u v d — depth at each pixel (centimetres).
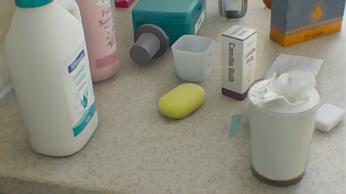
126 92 80.8
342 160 63.2
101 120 74.3
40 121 63.6
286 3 86.4
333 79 80.5
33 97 61.5
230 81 75.8
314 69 82.7
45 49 57.8
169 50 93.1
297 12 88.0
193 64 79.6
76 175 63.8
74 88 63.2
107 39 81.0
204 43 83.5
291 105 52.9
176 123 72.4
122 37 99.4
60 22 59.8
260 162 58.8
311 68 83.1
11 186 65.7
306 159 59.3
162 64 88.5
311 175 61.1
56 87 60.6
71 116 64.0
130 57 85.8
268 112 53.3
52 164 66.0
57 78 60.2
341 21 94.3
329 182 59.9
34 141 66.3
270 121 53.8
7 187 66.0
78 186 62.2
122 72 86.8
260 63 86.6
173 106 72.0
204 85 81.3
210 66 82.9
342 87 78.2
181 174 62.7
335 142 66.4
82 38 64.5
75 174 64.0
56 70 59.6
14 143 70.6
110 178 62.9
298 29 90.3
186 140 68.7
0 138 71.9
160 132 70.7
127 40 98.0
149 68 87.5
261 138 56.3
